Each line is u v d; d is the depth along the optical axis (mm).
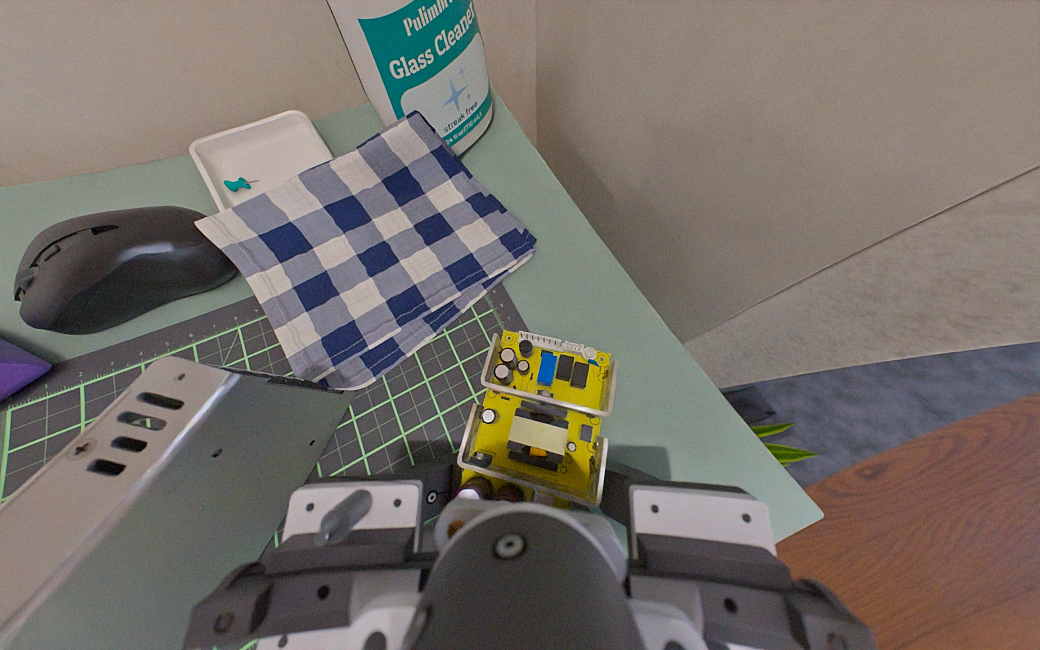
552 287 229
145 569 132
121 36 250
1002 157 135
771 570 100
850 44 151
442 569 75
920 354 221
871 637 92
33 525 118
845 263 226
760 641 98
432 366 211
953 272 192
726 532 108
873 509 857
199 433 127
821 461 886
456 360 211
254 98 291
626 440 191
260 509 167
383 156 240
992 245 179
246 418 142
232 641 93
